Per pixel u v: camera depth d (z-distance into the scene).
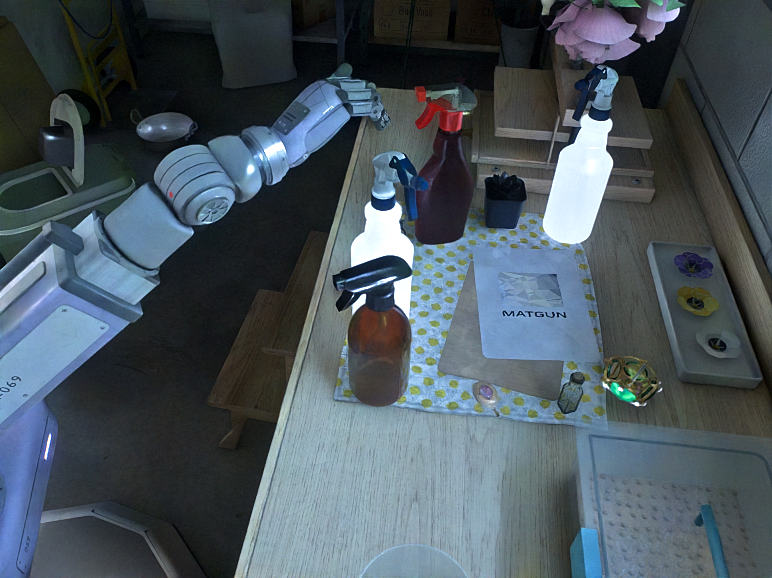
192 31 3.218
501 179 1.000
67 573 1.269
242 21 2.950
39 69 2.507
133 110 2.734
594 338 0.873
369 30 3.342
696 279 0.951
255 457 1.739
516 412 0.787
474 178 1.138
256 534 0.678
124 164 1.969
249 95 3.115
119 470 1.702
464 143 1.218
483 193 1.108
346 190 1.104
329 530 0.682
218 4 2.876
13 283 0.681
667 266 0.969
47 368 0.691
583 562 0.550
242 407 1.556
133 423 1.804
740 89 1.027
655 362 0.853
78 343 0.686
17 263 0.639
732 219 0.971
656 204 1.097
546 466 0.741
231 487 1.675
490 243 1.009
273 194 2.564
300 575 0.648
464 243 1.008
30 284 0.656
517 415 0.784
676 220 1.068
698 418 0.792
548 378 0.823
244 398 1.574
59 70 2.810
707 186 1.073
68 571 1.272
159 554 1.302
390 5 3.173
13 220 1.776
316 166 2.708
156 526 1.373
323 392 0.807
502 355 0.846
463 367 0.831
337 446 0.753
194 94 3.110
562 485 0.725
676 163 1.187
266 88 3.168
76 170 1.826
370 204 0.742
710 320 0.893
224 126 2.912
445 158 0.888
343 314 0.901
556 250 0.999
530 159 1.109
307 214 2.480
